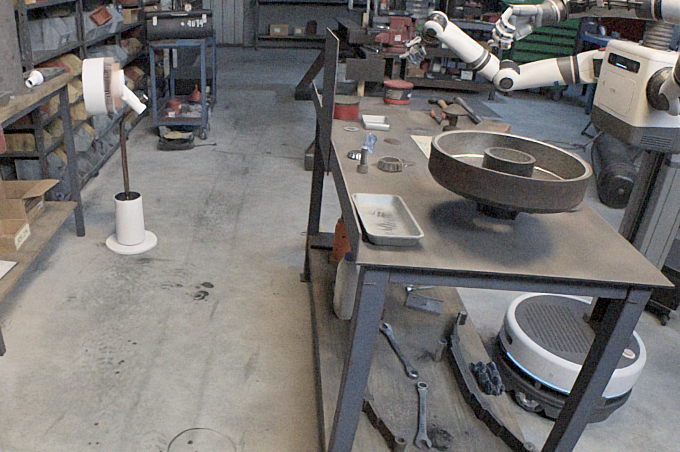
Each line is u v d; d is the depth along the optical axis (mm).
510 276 956
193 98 4972
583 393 1063
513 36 1148
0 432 1843
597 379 1035
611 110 1347
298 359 2111
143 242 2967
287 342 2204
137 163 4173
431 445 1393
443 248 1005
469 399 1505
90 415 1901
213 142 4572
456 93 6362
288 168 3958
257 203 3415
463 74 6090
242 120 5178
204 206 3403
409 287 2028
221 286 2589
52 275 2749
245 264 2758
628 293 921
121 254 2905
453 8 5716
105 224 3238
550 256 969
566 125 5184
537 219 1112
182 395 1970
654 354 1995
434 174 1037
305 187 3626
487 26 5621
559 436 1147
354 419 1207
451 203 1189
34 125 2908
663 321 2137
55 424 1869
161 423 1856
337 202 3397
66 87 2658
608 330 984
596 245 1004
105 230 3167
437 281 991
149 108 5486
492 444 1377
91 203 3525
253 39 9974
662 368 1917
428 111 1943
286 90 6382
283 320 2335
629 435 1645
